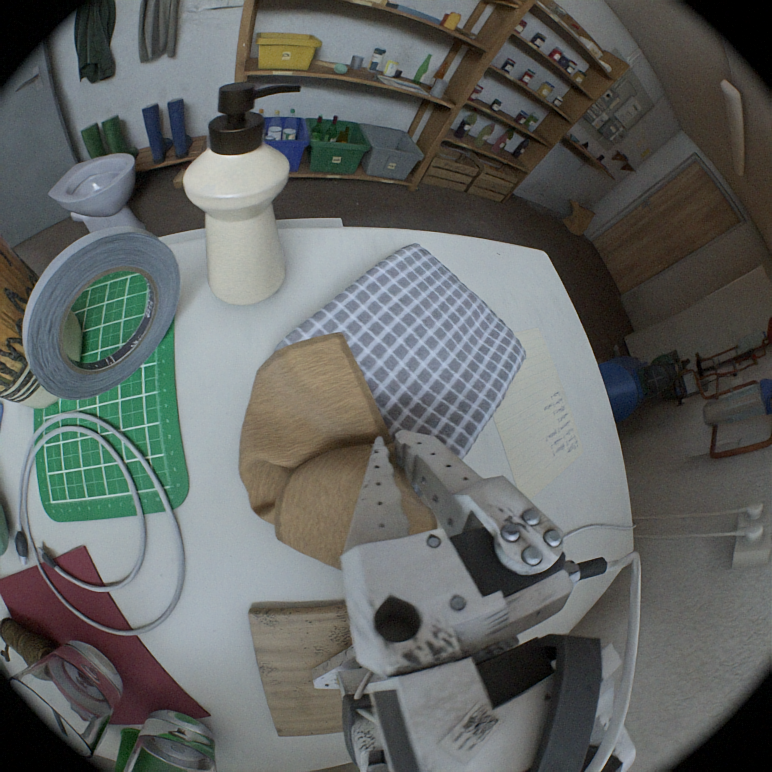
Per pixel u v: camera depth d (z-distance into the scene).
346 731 0.068
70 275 0.072
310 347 0.165
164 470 0.160
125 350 0.149
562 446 0.302
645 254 2.194
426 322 0.194
